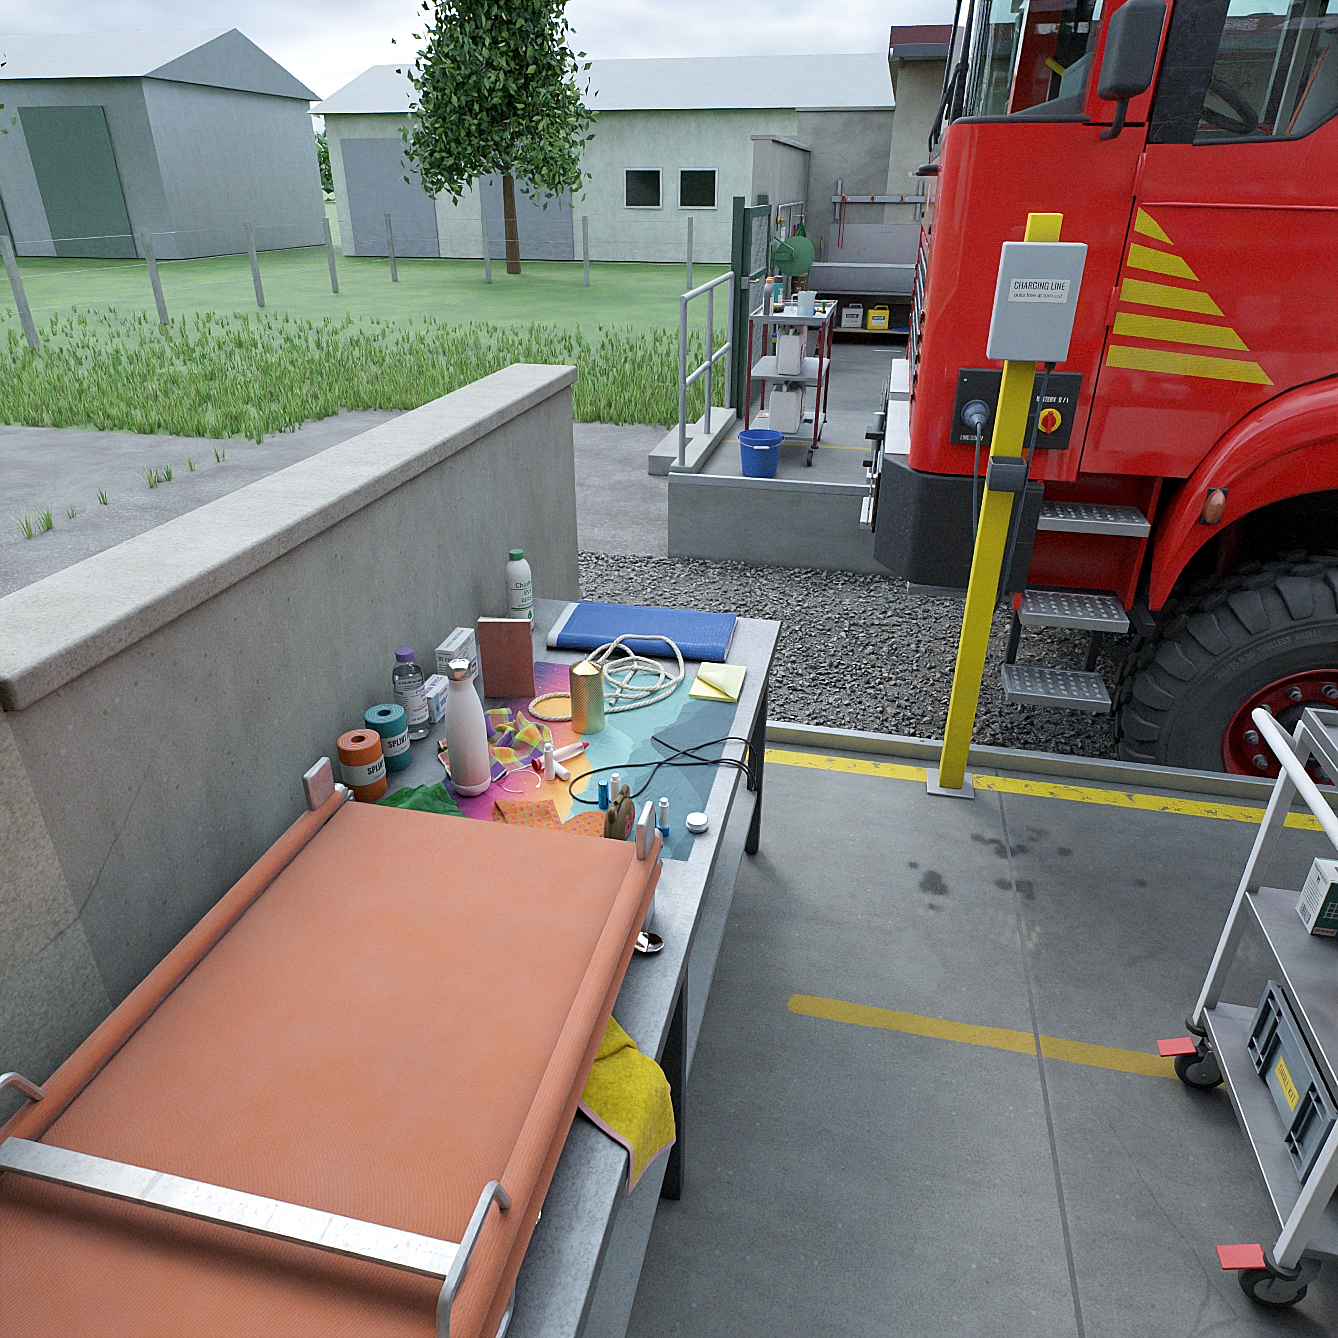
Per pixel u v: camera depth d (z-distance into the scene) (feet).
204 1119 3.213
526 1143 3.041
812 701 14.624
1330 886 5.322
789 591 18.554
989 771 9.963
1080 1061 6.671
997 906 8.101
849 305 36.174
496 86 74.252
